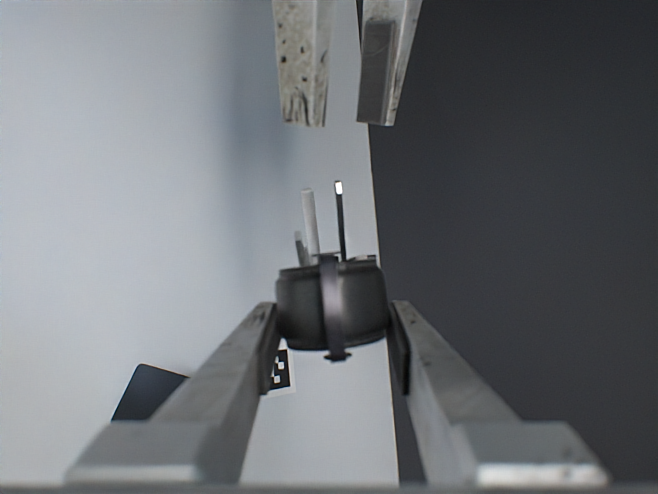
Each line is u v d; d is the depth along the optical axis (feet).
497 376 1.806
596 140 1.621
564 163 1.697
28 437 1.276
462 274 1.976
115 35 1.701
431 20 2.265
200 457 0.200
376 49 0.491
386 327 0.400
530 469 0.191
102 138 1.588
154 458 0.198
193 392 0.271
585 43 1.687
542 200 1.745
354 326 0.373
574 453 0.199
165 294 1.609
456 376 0.290
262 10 2.213
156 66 1.782
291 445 1.798
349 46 2.587
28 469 1.261
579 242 1.628
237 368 0.303
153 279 1.594
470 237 1.965
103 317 1.465
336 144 2.341
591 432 1.534
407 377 0.350
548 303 1.687
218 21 2.026
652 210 1.470
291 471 1.773
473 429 0.216
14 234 1.360
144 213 1.625
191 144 1.805
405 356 0.346
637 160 1.518
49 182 1.451
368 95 0.509
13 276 1.335
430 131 2.194
